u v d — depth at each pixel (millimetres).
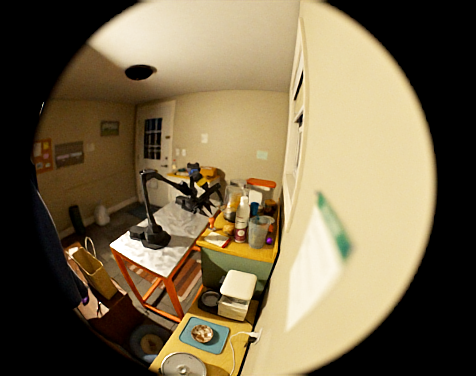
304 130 492
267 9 395
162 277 612
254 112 2025
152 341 600
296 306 216
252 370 229
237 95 2021
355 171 147
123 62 830
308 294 190
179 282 1363
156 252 755
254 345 412
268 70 1220
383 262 65
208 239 880
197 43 783
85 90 1096
